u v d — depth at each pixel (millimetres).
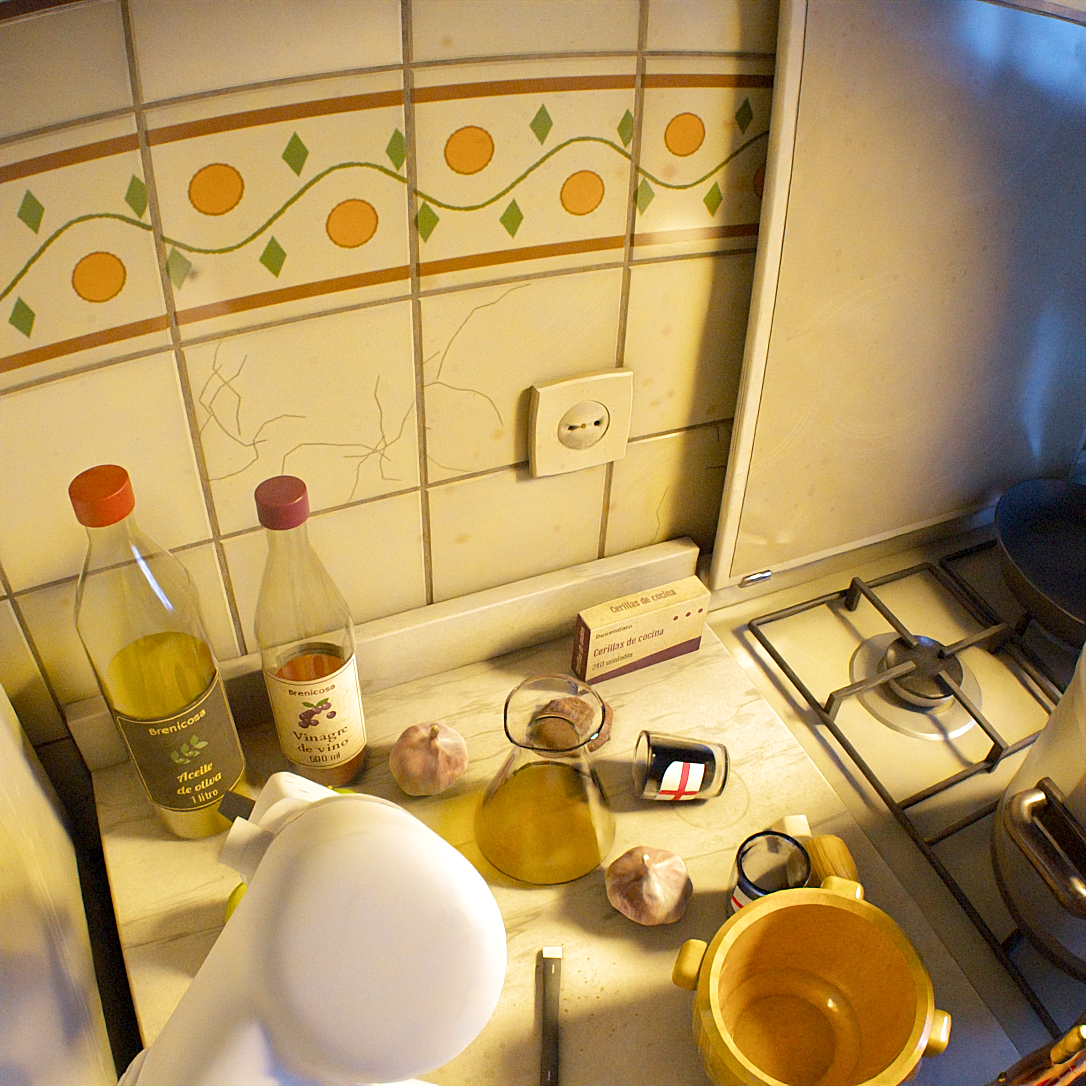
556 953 604
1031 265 719
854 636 845
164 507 611
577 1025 570
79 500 484
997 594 886
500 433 678
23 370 509
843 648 834
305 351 578
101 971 628
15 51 388
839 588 891
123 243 485
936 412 792
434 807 694
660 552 805
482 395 650
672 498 788
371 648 740
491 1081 544
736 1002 547
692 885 614
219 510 630
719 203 609
